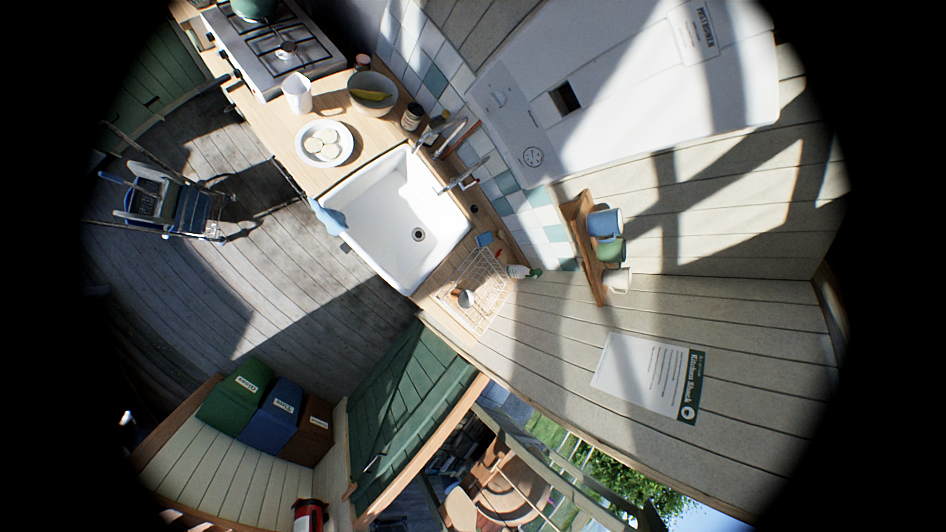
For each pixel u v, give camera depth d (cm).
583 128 28.4
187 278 61.6
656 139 21.0
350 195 69.5
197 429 35.1
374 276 142.5
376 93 51.2
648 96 17.3
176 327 54.5
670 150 28.2
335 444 83.7
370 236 82.1
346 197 67.6
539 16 16.9
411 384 97.2
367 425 87.9
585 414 39.8
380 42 45.3
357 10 35.9
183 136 49.2
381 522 125.0
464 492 100.4
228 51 22.0
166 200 32.5
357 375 132.2
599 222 43.6
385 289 147.8
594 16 13.2
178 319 56.0
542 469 92.6
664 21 8.7
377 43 46.0
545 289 88.3
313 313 115.3
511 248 100.2
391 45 45.1
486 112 38.0
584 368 50.5
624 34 13.0
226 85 32.3
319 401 108.1
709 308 32.9
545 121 32.0
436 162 76.0
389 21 37.0
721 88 9.4
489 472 109.2
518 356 70.0
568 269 85.4
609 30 13.7
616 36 13.8
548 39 19.4
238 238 83.6
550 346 64.4
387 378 115.2
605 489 90.0
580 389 46.1
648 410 30.0
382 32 41.3
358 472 60.5
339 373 123.9
